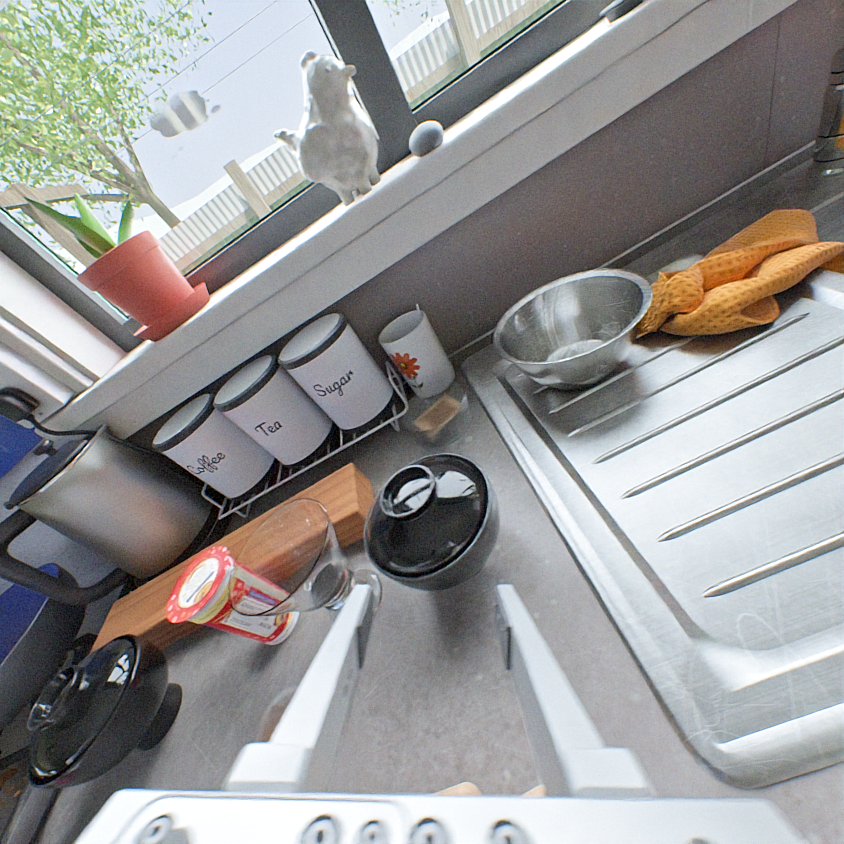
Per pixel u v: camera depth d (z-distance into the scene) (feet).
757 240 1.404
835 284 1.120
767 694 0.648
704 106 1.494
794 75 1.488
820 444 0.879
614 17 1.258
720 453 0.971
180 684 1.347
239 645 1.334
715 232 1.563
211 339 1.595
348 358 1.514
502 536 1.112
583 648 0.829
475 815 0.238
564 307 1.510
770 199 1.532
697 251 1.538
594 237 1.731
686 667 0.721
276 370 1.569
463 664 0.928
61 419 1.652
